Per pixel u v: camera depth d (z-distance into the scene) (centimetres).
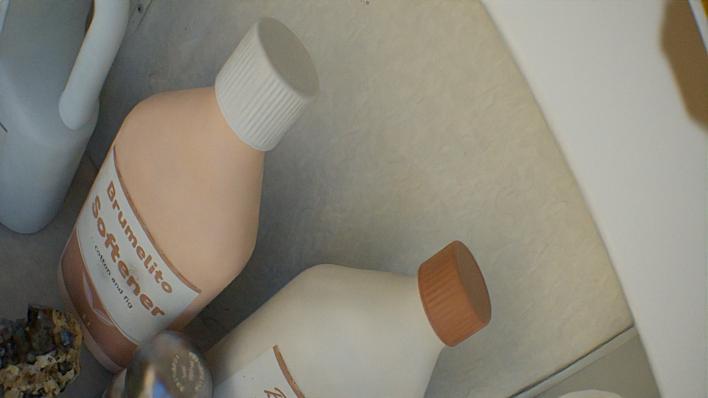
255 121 20.5
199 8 30.4
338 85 29.5
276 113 20.4
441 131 28.4
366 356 22.4
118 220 24.5
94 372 31.3
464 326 20.7
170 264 23.9
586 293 29.1
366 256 33.8
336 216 33.3
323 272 25.0
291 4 28.3
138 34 32.8
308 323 22.9
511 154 27.5
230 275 25.0
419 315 21.8
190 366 23.9
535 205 28.1
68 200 35.6
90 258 27.0
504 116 26.7
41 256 31.4
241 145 21.7
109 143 38.2
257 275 38.0
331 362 22.5
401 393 23.1
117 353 30.0
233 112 20.5
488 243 30.3
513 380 33.9
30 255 30.6
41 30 23.9
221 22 30.3
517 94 25.9
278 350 23.7
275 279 37.5
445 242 31.3
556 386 32.1
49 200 29.4
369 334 22.2
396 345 21.9
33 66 24.0
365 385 22.7
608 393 27.6
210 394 24.7
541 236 28.8
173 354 23.4
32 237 31.4
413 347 21.9
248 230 24.8
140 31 32.6
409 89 28.1
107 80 35.5
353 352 22.5
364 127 30.0
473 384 35.3
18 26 21.4
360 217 32.7
